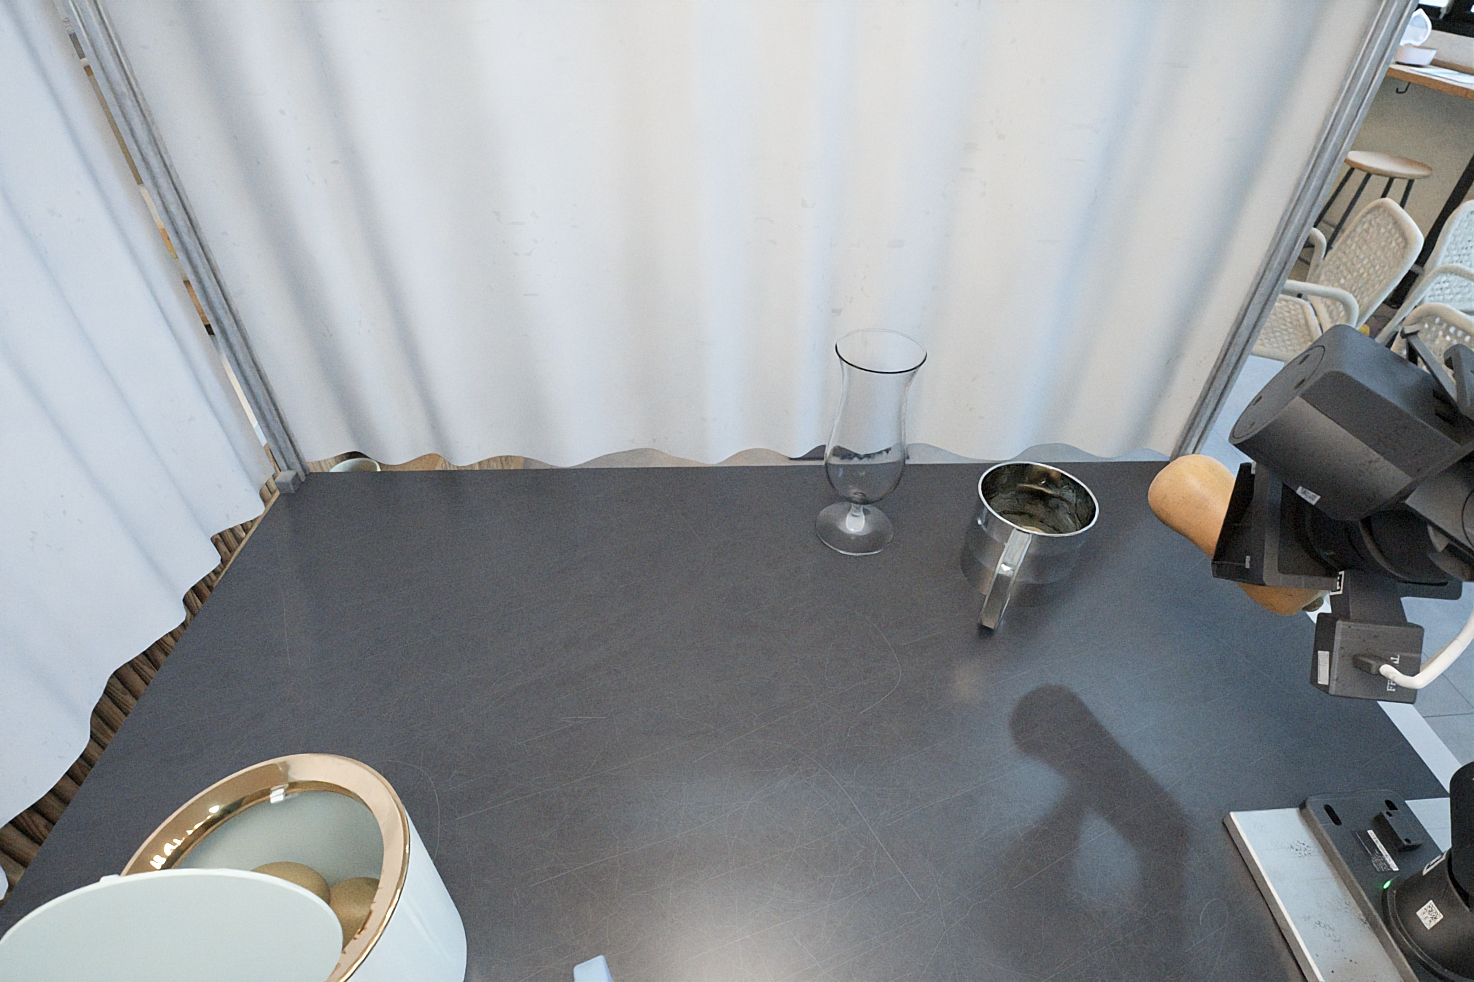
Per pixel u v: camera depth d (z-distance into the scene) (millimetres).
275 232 659
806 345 744
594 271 698
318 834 424
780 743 552
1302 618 652
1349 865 457
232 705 570
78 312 560
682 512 758
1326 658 378
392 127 598
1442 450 283
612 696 583
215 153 616
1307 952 427
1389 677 343
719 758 542
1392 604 370
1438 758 544
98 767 526
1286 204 655
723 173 634
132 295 585
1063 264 689
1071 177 636
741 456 2368
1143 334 741
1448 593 376
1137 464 831
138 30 547
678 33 560
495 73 569
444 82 581
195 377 659
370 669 600
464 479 796
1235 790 523
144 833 489
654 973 431
